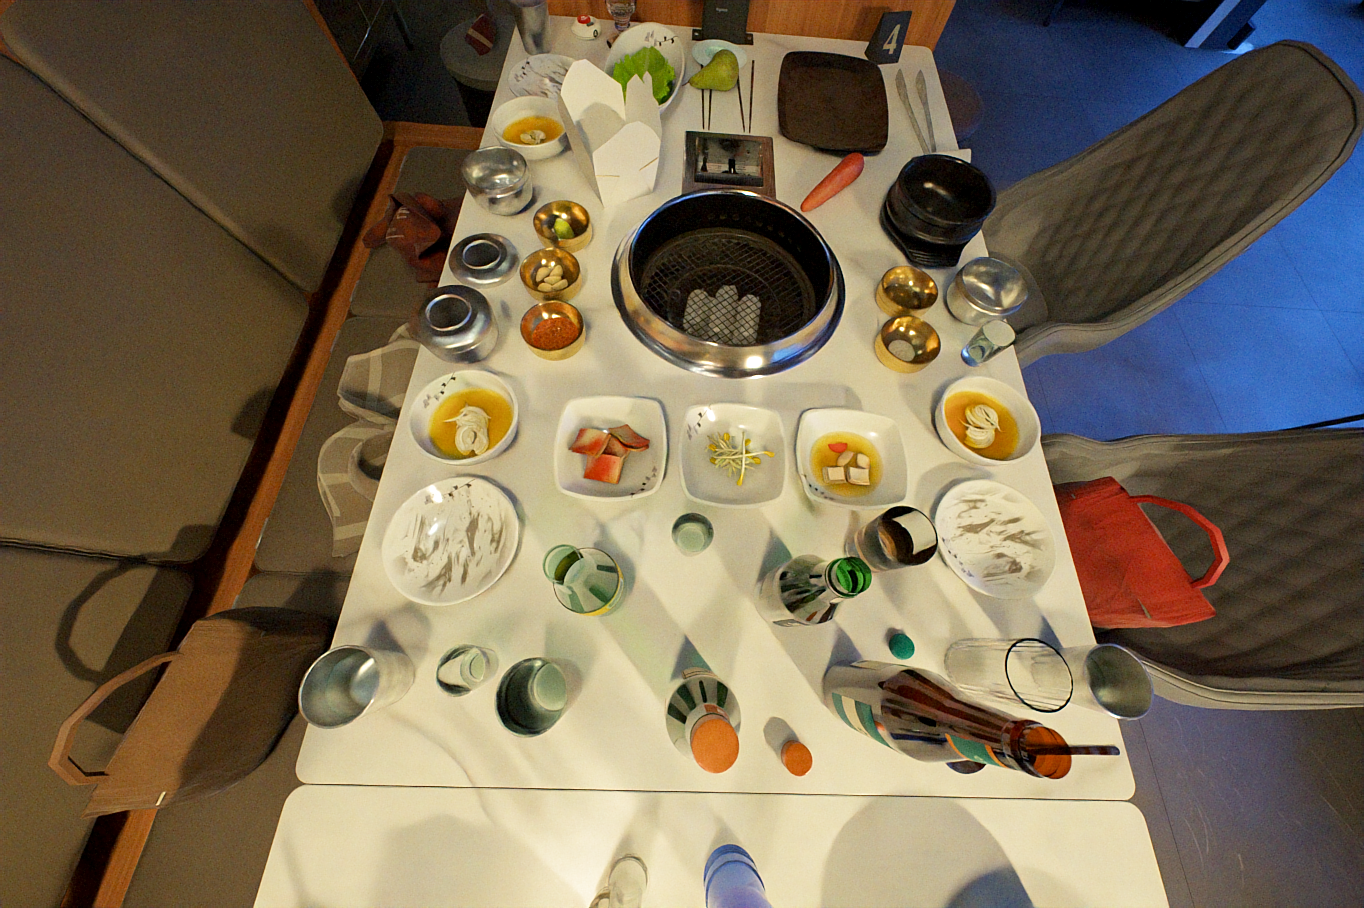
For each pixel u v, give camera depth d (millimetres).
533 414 565
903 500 509
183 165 682
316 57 901
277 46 826
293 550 761
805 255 718
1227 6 2178
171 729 517
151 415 645
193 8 694
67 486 561
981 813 436
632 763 436
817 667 475
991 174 1888
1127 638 769
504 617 477
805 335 605
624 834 415
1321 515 621
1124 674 440
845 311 650
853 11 874
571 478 515
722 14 831
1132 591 658
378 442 713
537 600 485
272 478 819
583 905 395
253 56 785
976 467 570
